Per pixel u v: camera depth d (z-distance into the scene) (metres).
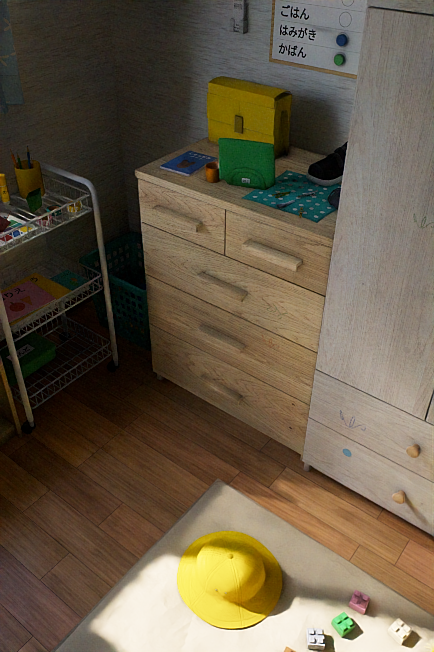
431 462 1.527
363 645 1.476
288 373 1.741
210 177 1.643
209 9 1.881
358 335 1.474
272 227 1.513
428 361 1.382
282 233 1.502
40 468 1.908
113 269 2.477
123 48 2.179
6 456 1.945
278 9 1.723
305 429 1.816
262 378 1.826
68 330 2.373
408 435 1.531
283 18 1.726
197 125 2.138
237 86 1.732
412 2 1.038
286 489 1.850
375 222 1.292
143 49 2.124
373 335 1.445
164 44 2.056
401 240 1.274
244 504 1.799
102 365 2.300
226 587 1.507
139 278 2.591
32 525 1.744
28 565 1.645
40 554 1.671
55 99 2.099
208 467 1.915
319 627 1.511
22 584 1.601
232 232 1.608
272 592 1.568
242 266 1.646
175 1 1.945
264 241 1.552
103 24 2.139
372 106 1.172
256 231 1.553
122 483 1.864
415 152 1.163
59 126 2.156
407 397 1.472
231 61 1.923
